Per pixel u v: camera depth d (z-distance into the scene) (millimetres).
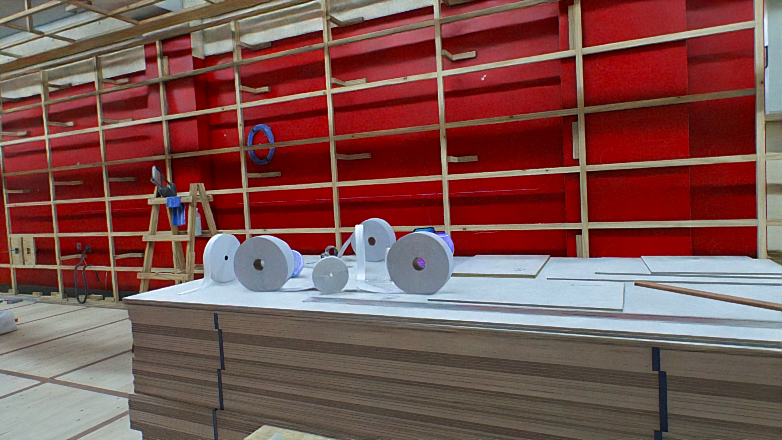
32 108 5747
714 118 2915
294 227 4271
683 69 2837
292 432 715
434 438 1094
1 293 6220
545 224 3173
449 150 3625
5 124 6001
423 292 1313
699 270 1347
